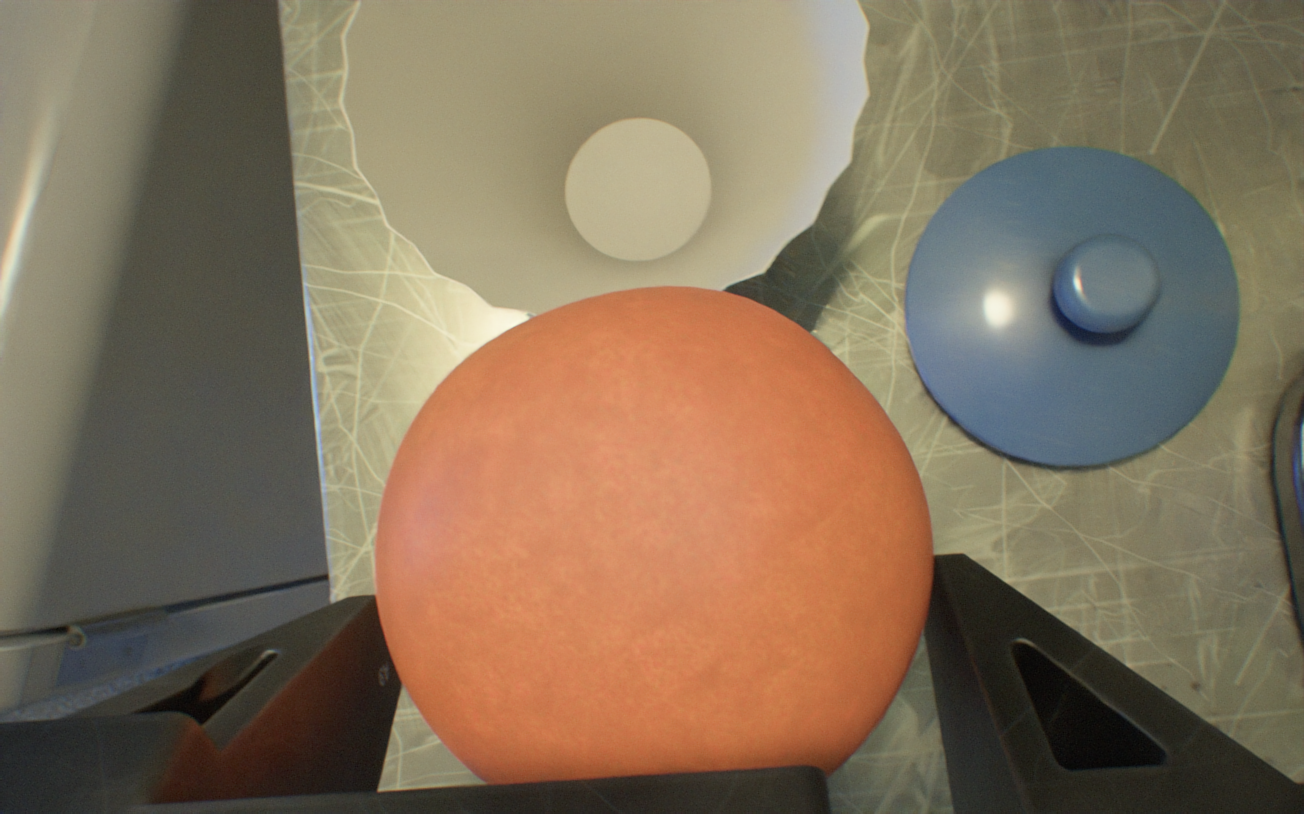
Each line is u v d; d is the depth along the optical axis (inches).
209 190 24.71
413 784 9.64
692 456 3.79
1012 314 8.97
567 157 9.96
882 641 4.14
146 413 24.00
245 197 26.40
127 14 21.19
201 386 26.15
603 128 10.06
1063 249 8.94
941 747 9.36
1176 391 9.02
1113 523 9.44
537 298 7.46
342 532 9.89
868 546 3.95
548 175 9.74
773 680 3.83
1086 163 9.30
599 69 9.40
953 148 9.84
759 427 3.86
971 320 9.10
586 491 3.78
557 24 8.80
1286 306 9.51
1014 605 4.53
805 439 3.90
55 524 21.56
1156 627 9.33
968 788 4.52
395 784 9.65
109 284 21.75
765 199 8.25
